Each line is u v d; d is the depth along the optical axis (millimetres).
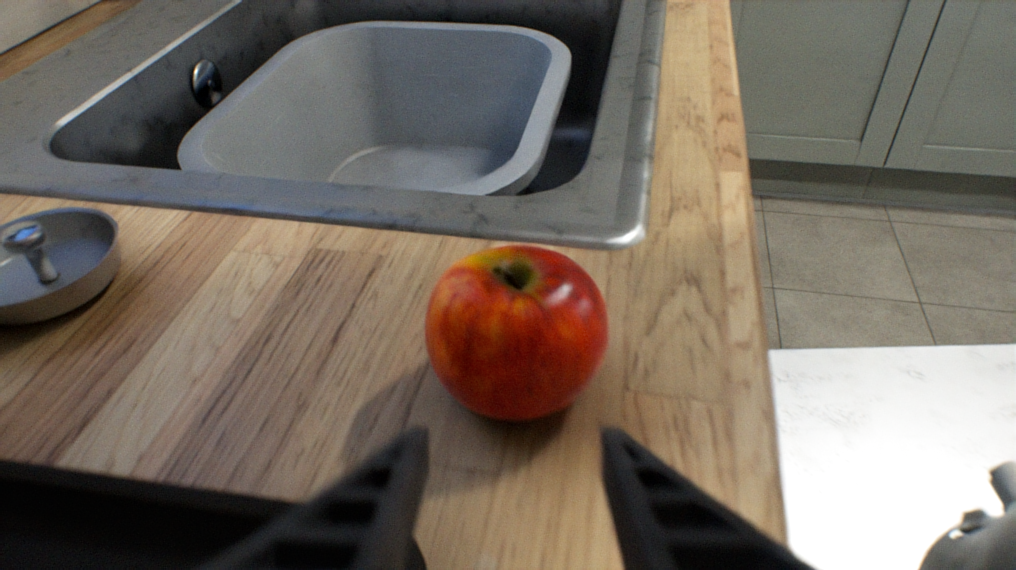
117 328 315
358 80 729
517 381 232
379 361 292
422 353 295
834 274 1691
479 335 228
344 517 110
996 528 348
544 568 220
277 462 255
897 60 1593
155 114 563
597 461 250
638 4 604
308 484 247
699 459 248
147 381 289
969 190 1829
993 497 430
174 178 410
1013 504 345
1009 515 340
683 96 469
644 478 121
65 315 323
